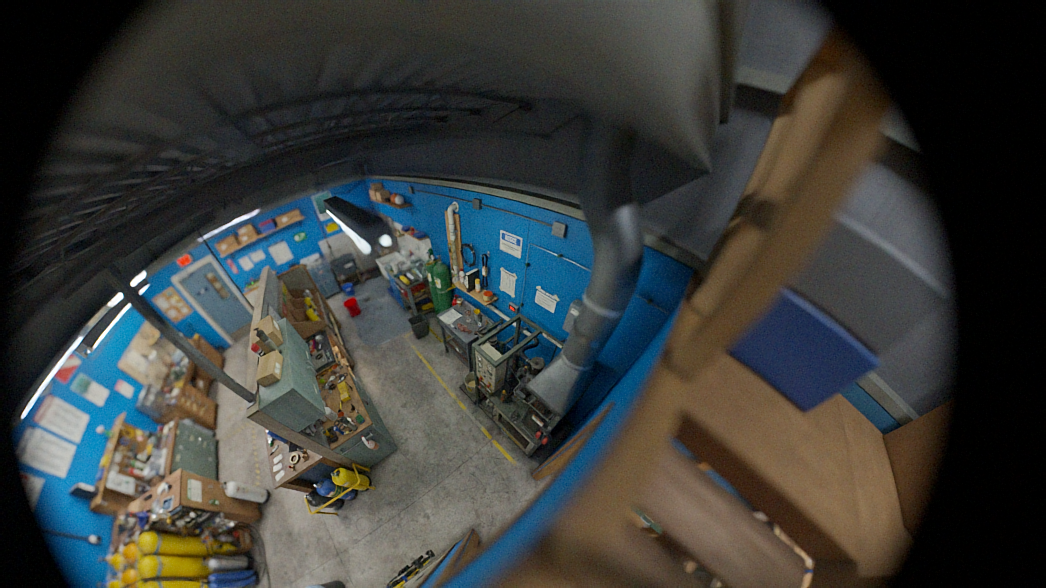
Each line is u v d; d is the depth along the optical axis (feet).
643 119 0.605
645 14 0.213
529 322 7.221
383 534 6.201
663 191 3.138
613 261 2.821
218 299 10.823
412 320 12.511
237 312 12.323
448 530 6.432
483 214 6.781
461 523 6.606
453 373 11.161
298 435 4.537
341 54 1.082
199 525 3.603
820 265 0.887
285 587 4.260
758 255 0.803
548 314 6.923
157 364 6.486
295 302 9.520
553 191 5.043
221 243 8.895
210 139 0.331
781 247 0.671
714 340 1.259
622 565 0.403
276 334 4.538
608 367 5.943
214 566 3.109
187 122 0.186
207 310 10.473
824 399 1.073
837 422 1.084
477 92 3.086
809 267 0.985
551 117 3.839
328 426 6.226
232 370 11.137
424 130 1.723
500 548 1.515
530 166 5.070
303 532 5.812
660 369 1.615
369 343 12.683
